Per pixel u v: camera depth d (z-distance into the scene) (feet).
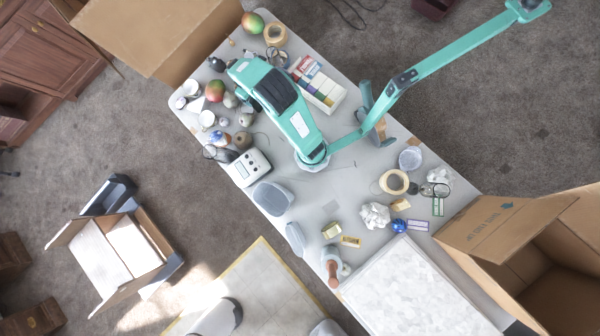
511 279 2.523
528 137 4.826
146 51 2.737
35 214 6.707
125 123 6.546
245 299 5.382
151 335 5.667
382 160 2.919
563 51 4.890
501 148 4.869
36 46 5.353
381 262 2.678
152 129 6.363
